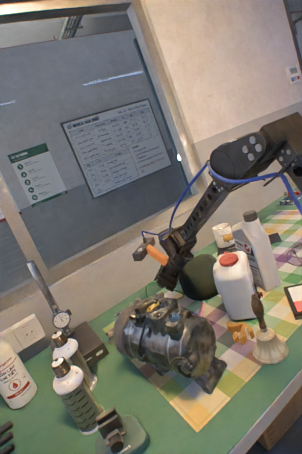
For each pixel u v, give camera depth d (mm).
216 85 1422
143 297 1124
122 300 1168
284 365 582
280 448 977
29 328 967
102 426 515
